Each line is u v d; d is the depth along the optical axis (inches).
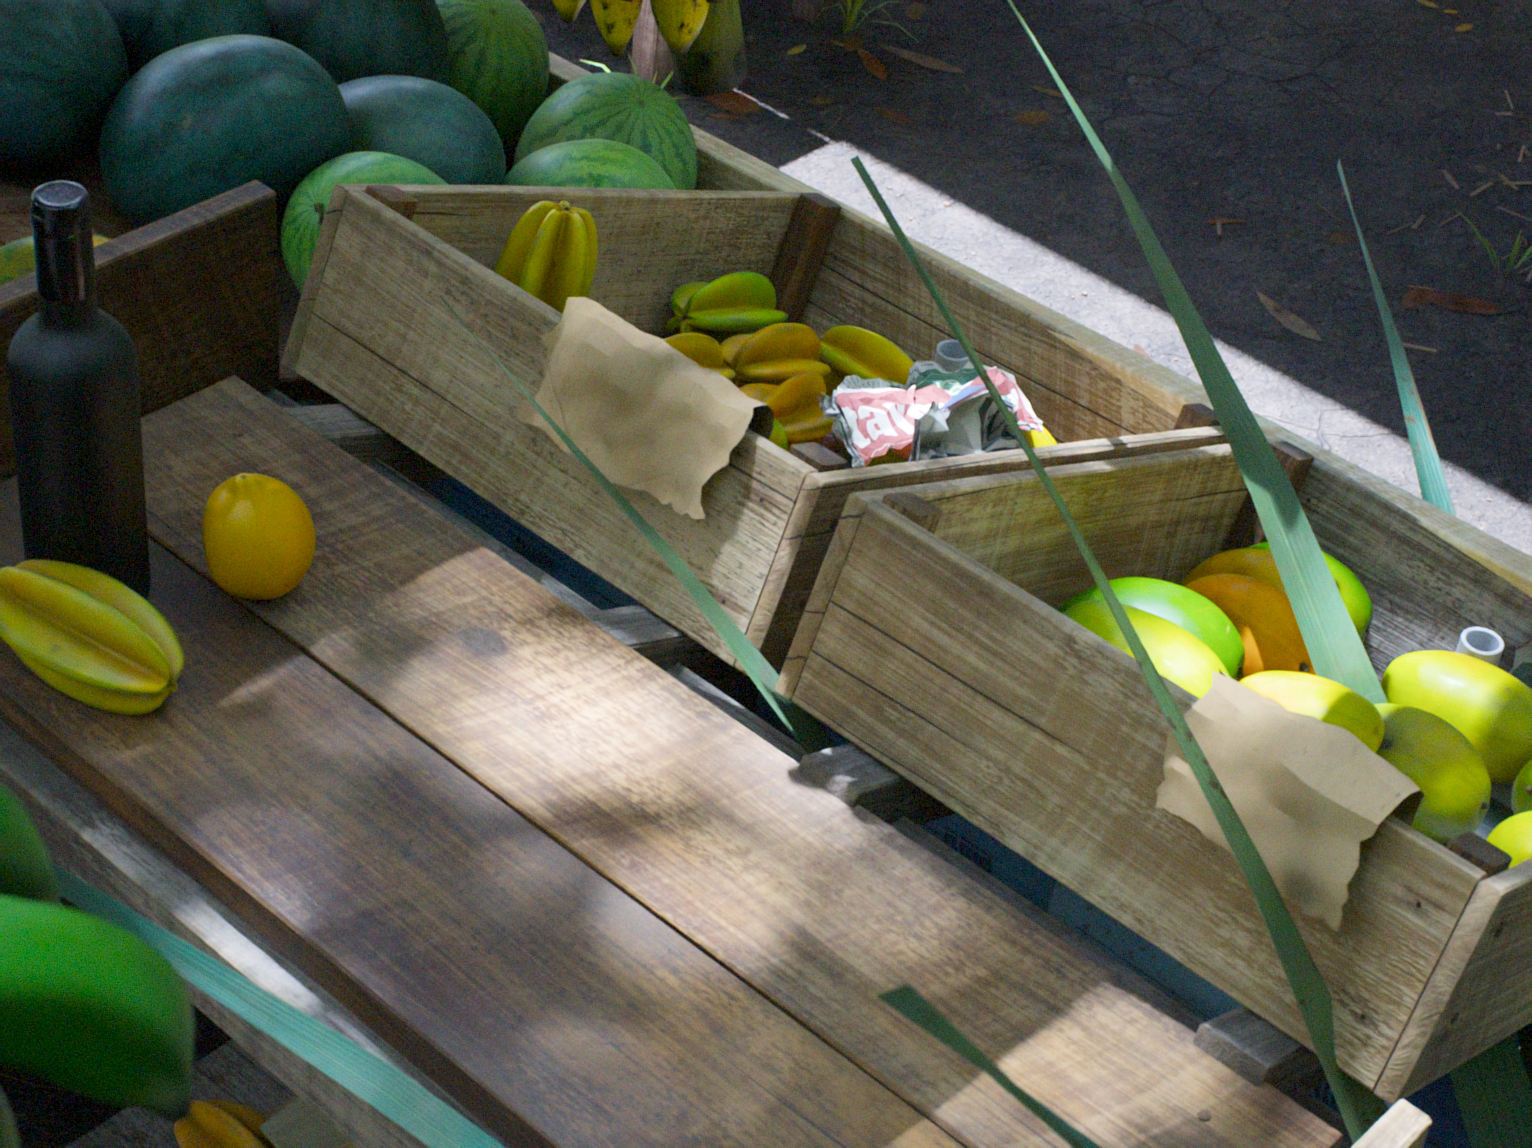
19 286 62.08
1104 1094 52.14
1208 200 151.00
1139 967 92.15
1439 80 164.55
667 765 58.13
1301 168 154.72
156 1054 20.37
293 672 59.34
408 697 59.04
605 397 62.35
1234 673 64.48
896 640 58.26
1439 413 136.77
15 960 19.25
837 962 54.16
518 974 53.16
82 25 74.48
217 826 55.51
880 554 58.29
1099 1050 52.99
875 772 58.56
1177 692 54.48
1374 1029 52.61
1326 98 161.47
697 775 57.97
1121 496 67.80
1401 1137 50.95
